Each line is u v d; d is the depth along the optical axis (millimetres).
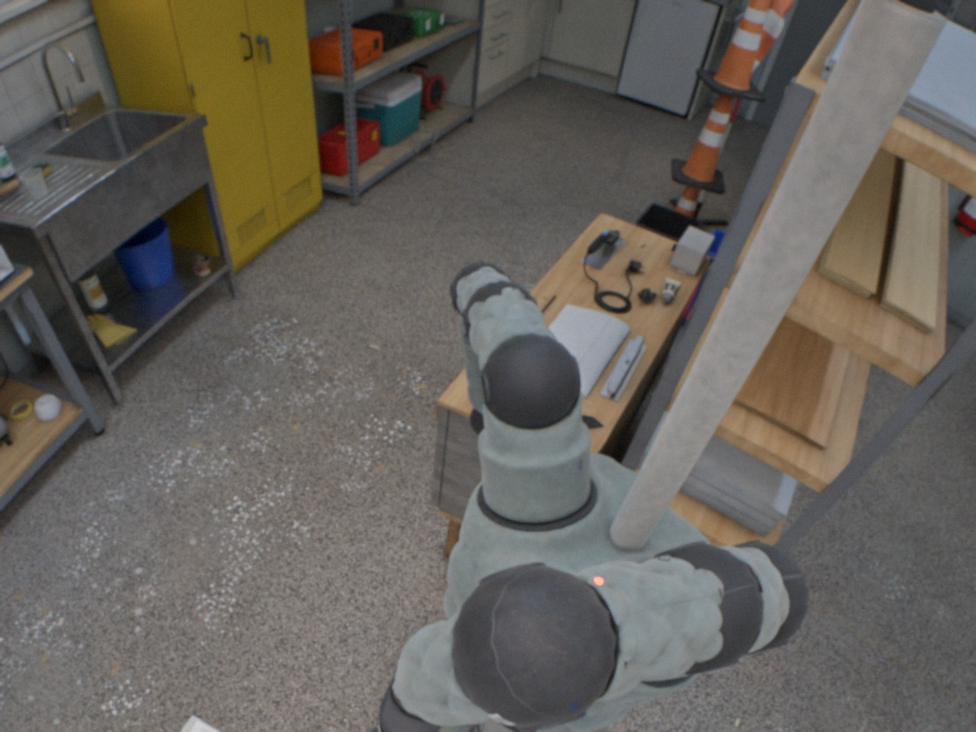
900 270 826
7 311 2133
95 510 2250
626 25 2970
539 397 642
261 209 2532
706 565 421
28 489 2297
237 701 2001
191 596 2122
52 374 2509
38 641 2081
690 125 3354
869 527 2213
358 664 2034
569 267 1633
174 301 2359
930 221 901
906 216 898
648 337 1534
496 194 2926
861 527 2212
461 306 848
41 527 2234
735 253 781
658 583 378
